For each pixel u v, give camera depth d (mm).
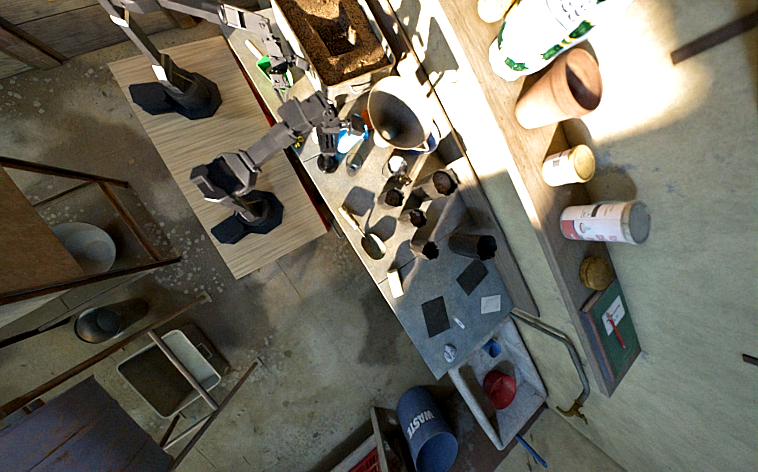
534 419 1412
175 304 1279
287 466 1468
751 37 248
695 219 382
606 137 438
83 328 1011
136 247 1220
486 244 853
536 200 468
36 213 726
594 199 524
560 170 434
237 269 787
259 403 1419
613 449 1016
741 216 331
